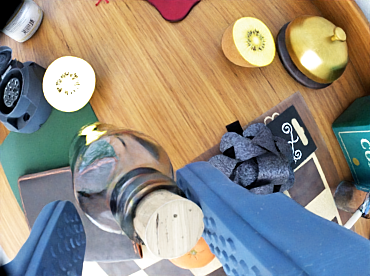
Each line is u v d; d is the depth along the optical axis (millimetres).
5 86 138
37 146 178
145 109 194
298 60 182
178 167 200
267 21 206
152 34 192
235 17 201
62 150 183
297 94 212
